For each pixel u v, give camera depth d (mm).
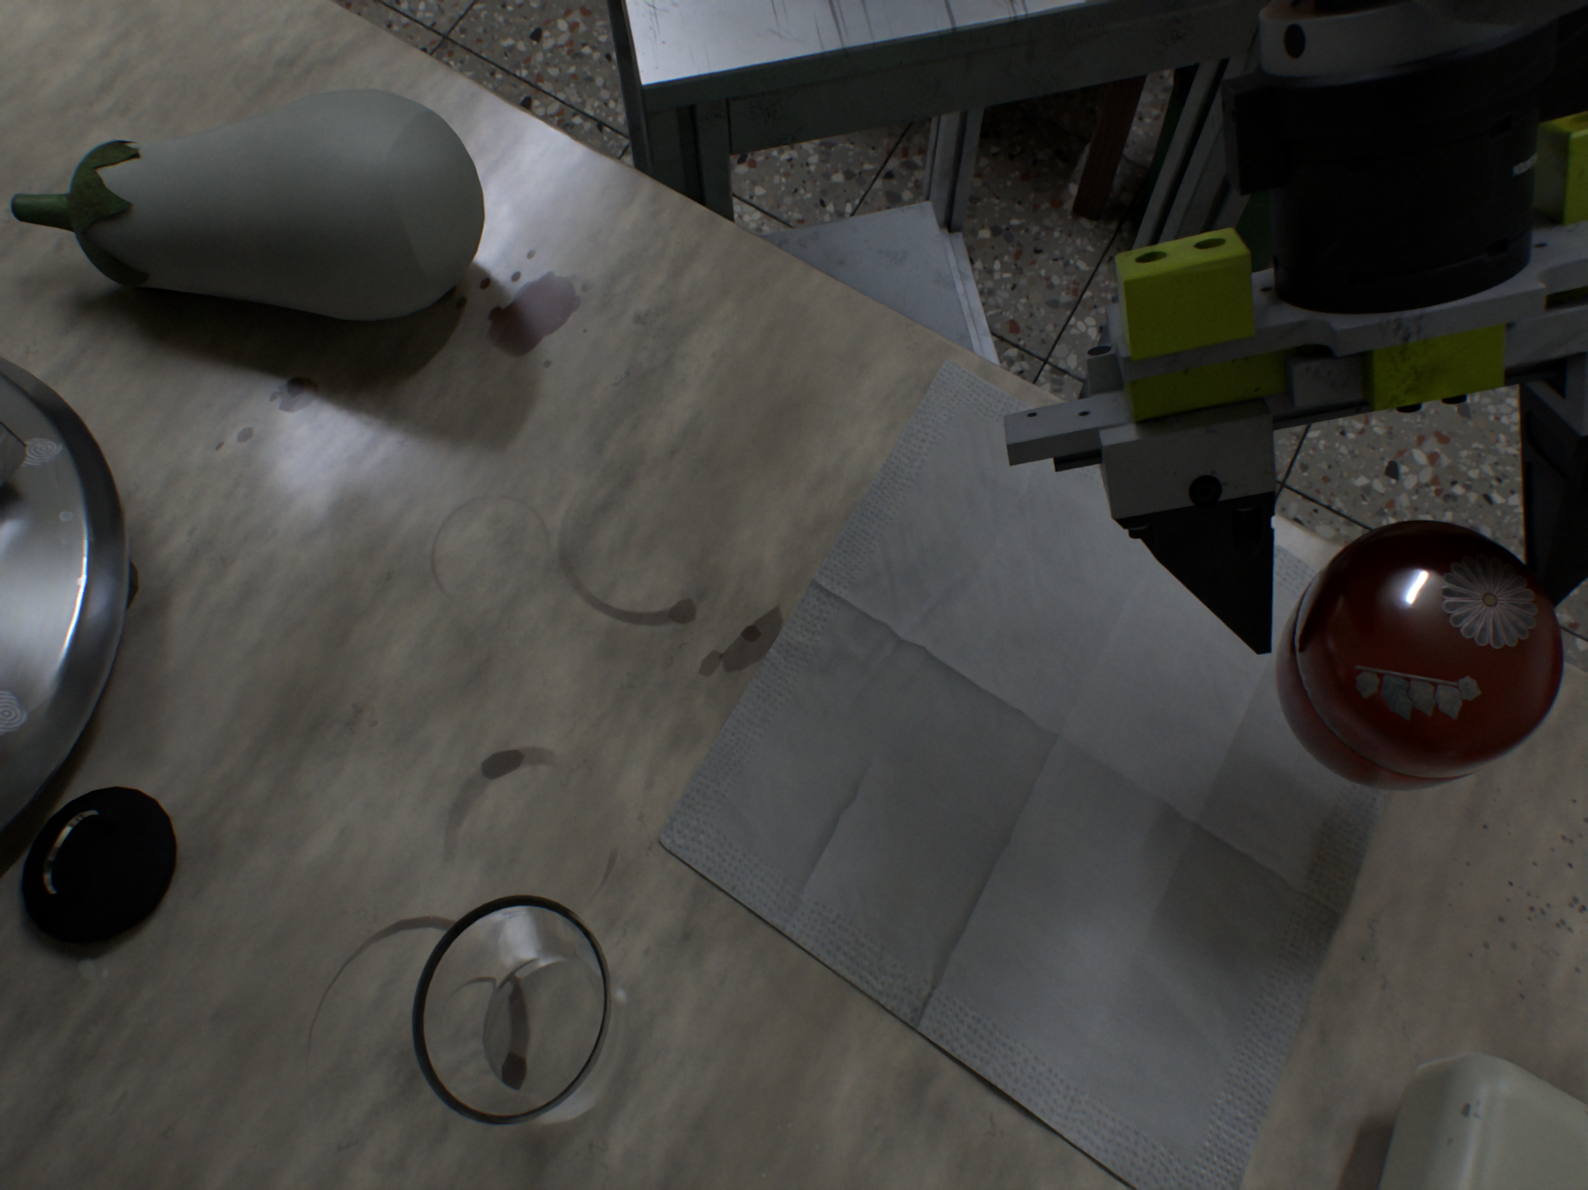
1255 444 325
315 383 499
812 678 452
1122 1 599
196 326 508
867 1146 395
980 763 440
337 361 503
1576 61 291
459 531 475
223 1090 402
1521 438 353
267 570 469
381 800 436
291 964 416
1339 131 286
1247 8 625
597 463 486
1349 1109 400
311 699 450
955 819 432
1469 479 1444
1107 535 474
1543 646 342
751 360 504
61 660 419
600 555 471
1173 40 632
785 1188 391
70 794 437
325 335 507
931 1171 393
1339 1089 402
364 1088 402
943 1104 400
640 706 449
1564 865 429
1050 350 1513
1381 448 1459
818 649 456
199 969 415
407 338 507
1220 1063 404
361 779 439
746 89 591
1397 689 340
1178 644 456
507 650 457
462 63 1673
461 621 461
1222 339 310
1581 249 303
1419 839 432
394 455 487
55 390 497
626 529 475
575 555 471
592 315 511
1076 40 616
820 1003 411
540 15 1705
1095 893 422
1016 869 426
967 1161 394
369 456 487
